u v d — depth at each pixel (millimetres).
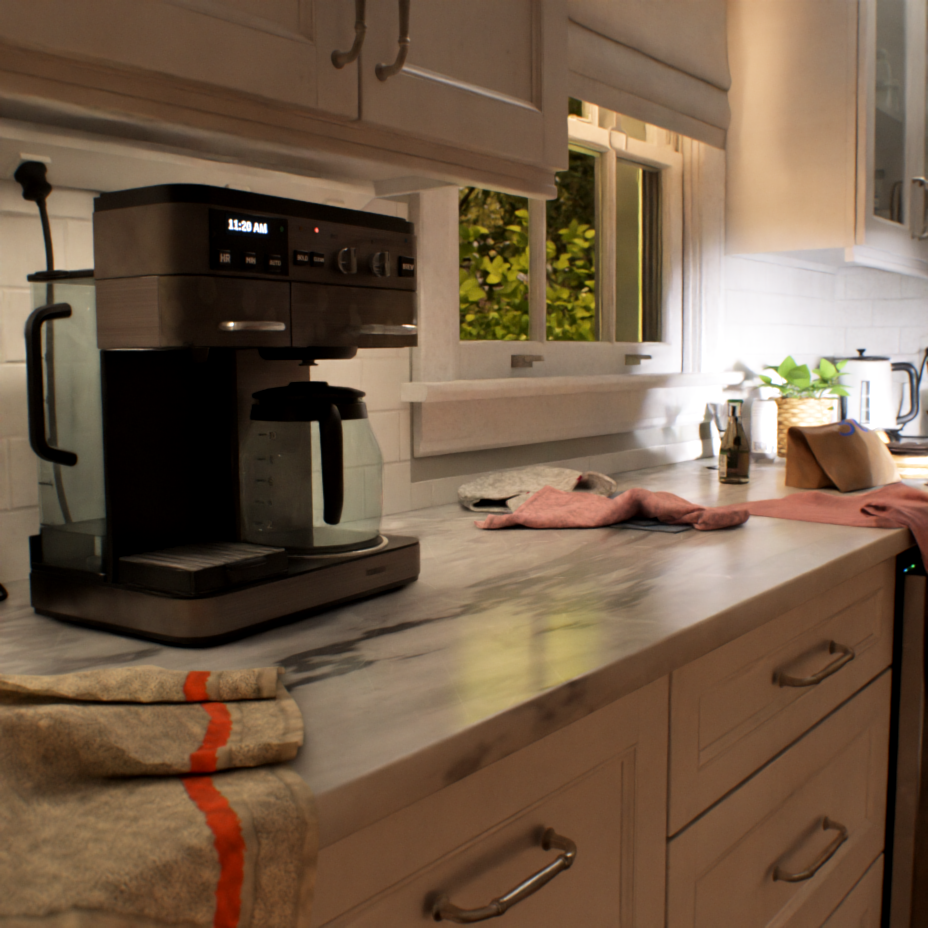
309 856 532
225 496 954
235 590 856
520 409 1791
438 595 1029
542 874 731
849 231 2214
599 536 1356
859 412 2708
